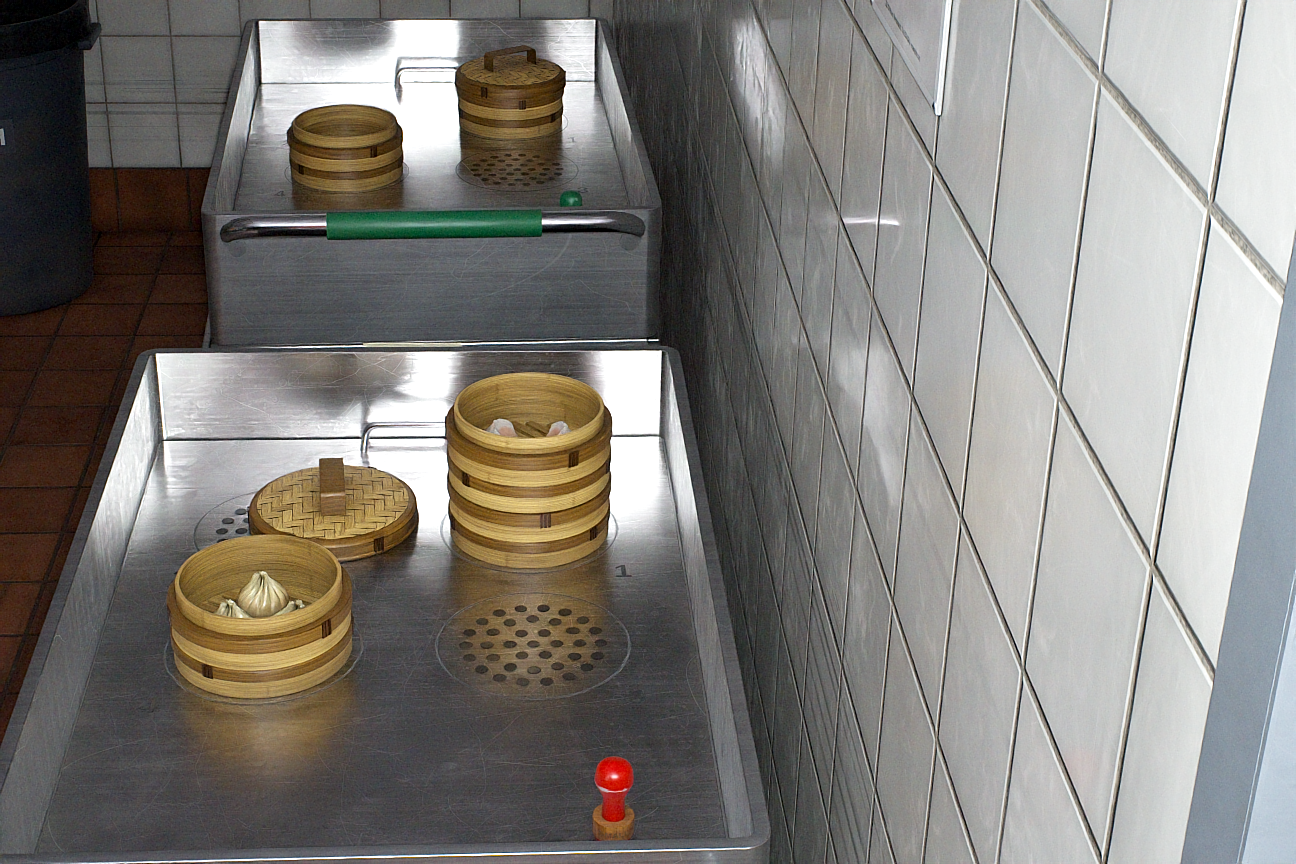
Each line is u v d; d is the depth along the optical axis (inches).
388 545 75.31
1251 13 27.82
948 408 46.76
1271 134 27.14
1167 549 31.52
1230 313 28.72
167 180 182.76
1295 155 26.33
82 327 166.65
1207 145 29.59
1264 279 27.44
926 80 48.01
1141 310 32.69
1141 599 32.81
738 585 88.22
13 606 129.59
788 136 71.96
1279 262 26.90
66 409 153.75
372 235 90.77
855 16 58.38
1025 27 39.68
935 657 48.39
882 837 55.33
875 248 55.61
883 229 54.43
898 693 52.93
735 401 88.74
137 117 180.22
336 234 90.55
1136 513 33.03
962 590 45.51
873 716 56.51
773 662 77.12
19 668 123.55
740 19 85.73
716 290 96.04
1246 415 28.14
